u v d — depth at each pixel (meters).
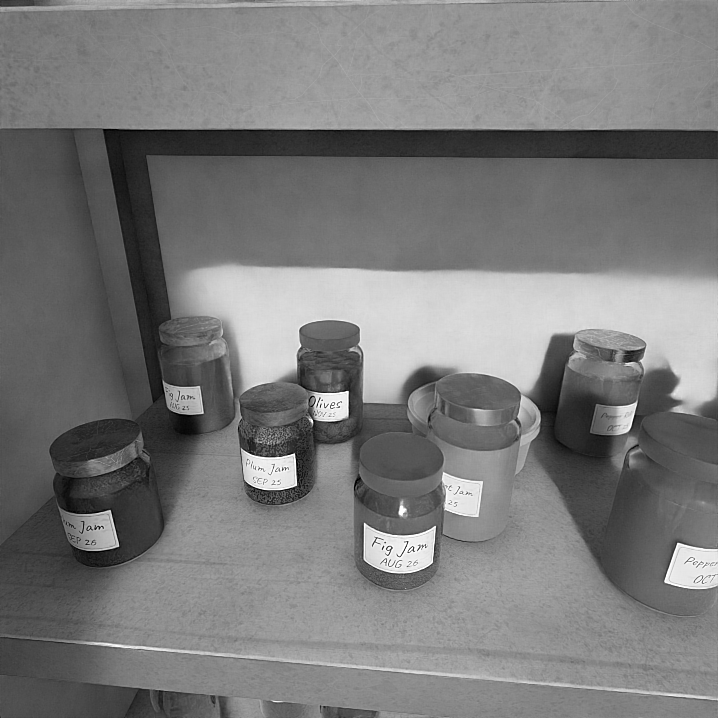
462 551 0.415
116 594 0.370
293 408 0.435
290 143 0.559
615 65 0.176
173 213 0.606
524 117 0.185
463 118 0.187
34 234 0.523
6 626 0.344
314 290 0.630
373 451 0.368
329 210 0.589
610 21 0.171
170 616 0.352
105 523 0.372
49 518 0.450
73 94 0.196
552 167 0.549
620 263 0.584
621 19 0.171
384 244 0.599
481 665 0.319
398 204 0.579
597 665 0.320
